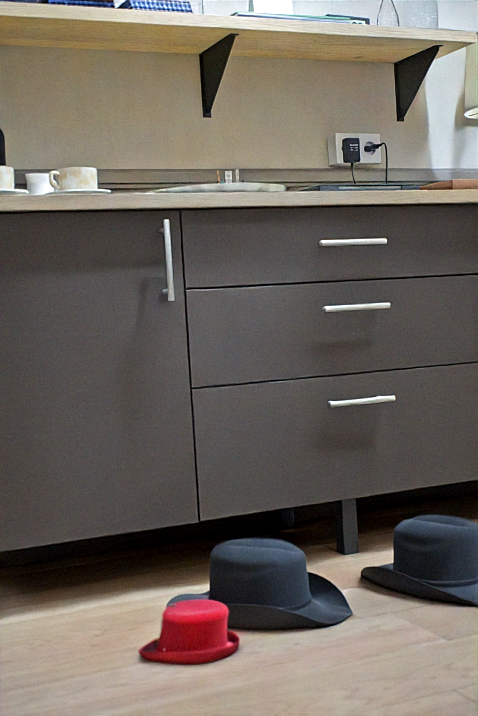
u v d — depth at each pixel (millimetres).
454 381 2495
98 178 2587
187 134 2702
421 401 2458
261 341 2285
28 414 2079
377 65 2930
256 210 2274
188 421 2219
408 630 1865
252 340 2276
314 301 2336
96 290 2131
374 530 2684
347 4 2887
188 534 2712
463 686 1585
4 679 1737
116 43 2551
